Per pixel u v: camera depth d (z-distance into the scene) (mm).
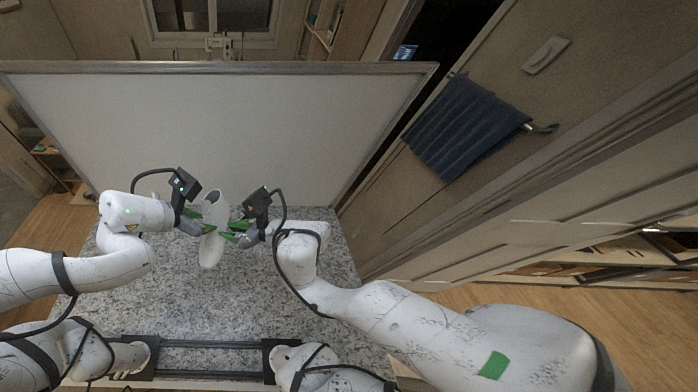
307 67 583
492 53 813
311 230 329
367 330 225
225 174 950
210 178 974
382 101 666
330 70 585
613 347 1516
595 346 149
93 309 825
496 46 801
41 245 2041
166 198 1107
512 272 1694
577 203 774
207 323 794
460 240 1017
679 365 1451
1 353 329
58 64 587
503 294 1743
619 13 544
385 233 1337
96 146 837
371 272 1495
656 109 503
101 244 334
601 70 568
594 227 879
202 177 970
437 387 181
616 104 537
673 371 1432
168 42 2678
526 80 714
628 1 532
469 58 891
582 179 664
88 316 810
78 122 750
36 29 2267
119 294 860
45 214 2270
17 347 331
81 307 830
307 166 900
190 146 827
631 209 789
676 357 1479
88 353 427
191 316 809
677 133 526
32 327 373
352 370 352
